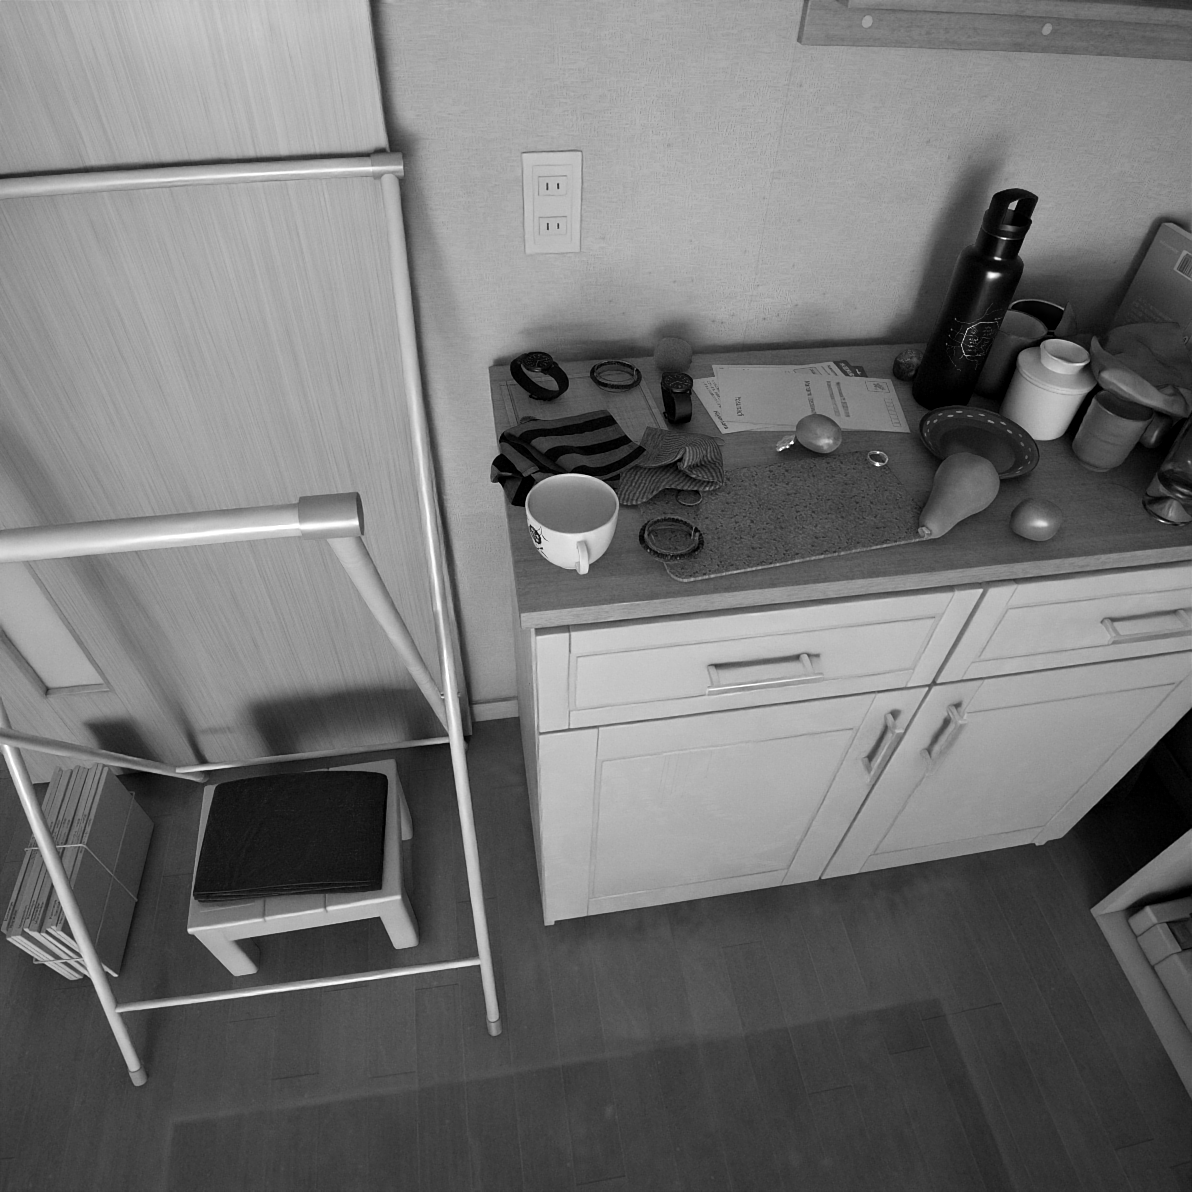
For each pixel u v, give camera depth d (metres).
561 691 0.864
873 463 0.937
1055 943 1.406
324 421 1.056
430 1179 1.146
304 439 1.071
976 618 0.892
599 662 0.838
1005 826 1.379
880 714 1.013
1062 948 1.400
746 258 1.034
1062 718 1.110
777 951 1.389
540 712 0.887
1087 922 1.433
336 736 1.581
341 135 0.810
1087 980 1.363
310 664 1.410
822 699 0.968
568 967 1.361
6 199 0.795
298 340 0.967
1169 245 1.050
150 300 0.900
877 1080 1.253
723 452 0.953
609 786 1.035
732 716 0.958
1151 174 1.028
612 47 0.831
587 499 0.818
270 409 1.030
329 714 1.525
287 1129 1.181
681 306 1.071
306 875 1.193
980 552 0.851
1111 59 0.912
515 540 0.840
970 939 1.409
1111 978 1.365
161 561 1.184
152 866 1.451
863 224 1.024
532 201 0.933
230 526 0.441
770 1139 1.195
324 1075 1.234
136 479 1.072
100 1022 1.268
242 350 0.964
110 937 1.301
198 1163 1.144
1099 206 1.053
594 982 1.345
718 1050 1.279
